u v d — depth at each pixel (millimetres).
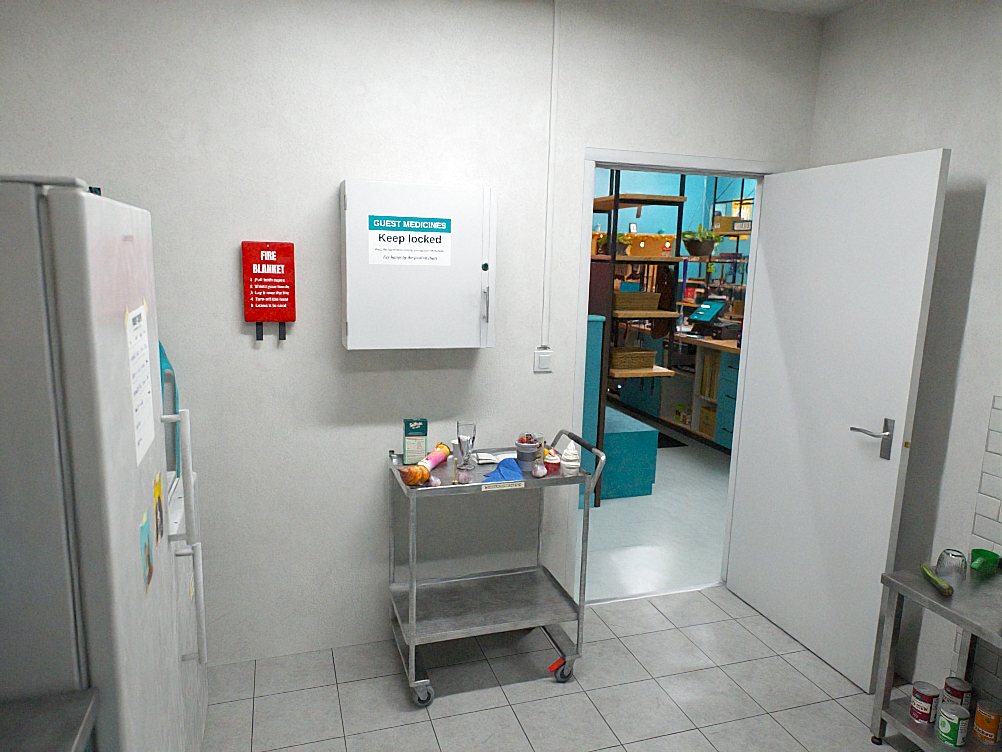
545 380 2936
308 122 2468
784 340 3006
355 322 2458
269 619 2750
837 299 2717
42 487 1072
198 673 2172
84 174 2286
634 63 2806
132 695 1237
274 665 2725
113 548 1130
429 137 2607
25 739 1016
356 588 2840
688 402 6840
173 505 1979
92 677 1146
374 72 2506
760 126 3038
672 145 2923
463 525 2939
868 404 2591
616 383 8068
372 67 2501
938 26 2528
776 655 2887
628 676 2713
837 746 2355
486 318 2563
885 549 2539
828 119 3033
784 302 2999
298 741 2309
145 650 1362
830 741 2379
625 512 4458
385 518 2824
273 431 2623
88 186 2295
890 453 2505
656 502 4656
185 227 2406
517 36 2642
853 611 2690
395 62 2522
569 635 2994
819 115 3081
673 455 5782
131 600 1250
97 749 1170
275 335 2563
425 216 2468
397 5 2490
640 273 5033
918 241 2371
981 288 2402
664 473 5290
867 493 2608
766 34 2967
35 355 1037
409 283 2493
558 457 2638
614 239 4331
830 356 2760
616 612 3199
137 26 2258
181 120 2344
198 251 2432
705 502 4681
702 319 6313
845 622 2730
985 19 2364
